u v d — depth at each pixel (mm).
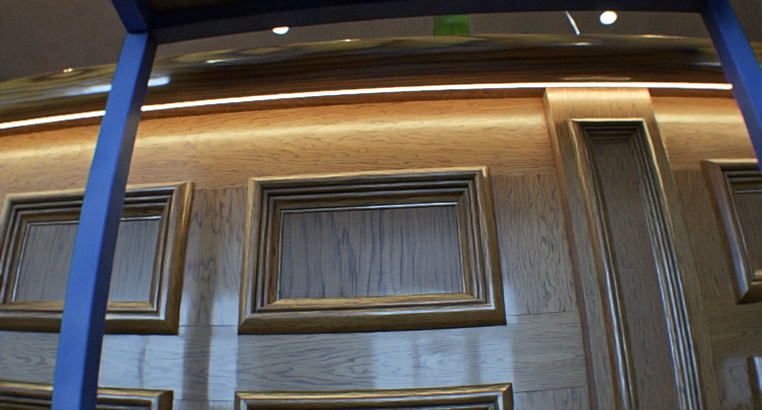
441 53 866
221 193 899
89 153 948
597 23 3119
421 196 881
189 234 871
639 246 805
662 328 751
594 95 915
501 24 3143
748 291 770
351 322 786
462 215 868
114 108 723
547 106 922
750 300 775
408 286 833
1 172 943
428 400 731
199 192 902
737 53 690
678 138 909
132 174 923
